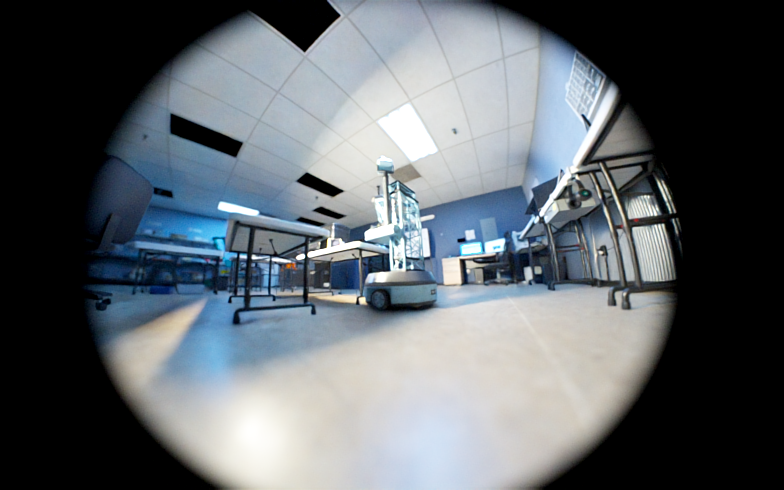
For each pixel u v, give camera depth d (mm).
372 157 2945
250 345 456
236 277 1447
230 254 5286
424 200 4792
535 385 216
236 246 1315
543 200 1524
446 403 220
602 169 522
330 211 5363
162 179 2482
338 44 1058
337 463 121
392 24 885
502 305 1012
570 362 249
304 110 1828
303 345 498
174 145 1806
